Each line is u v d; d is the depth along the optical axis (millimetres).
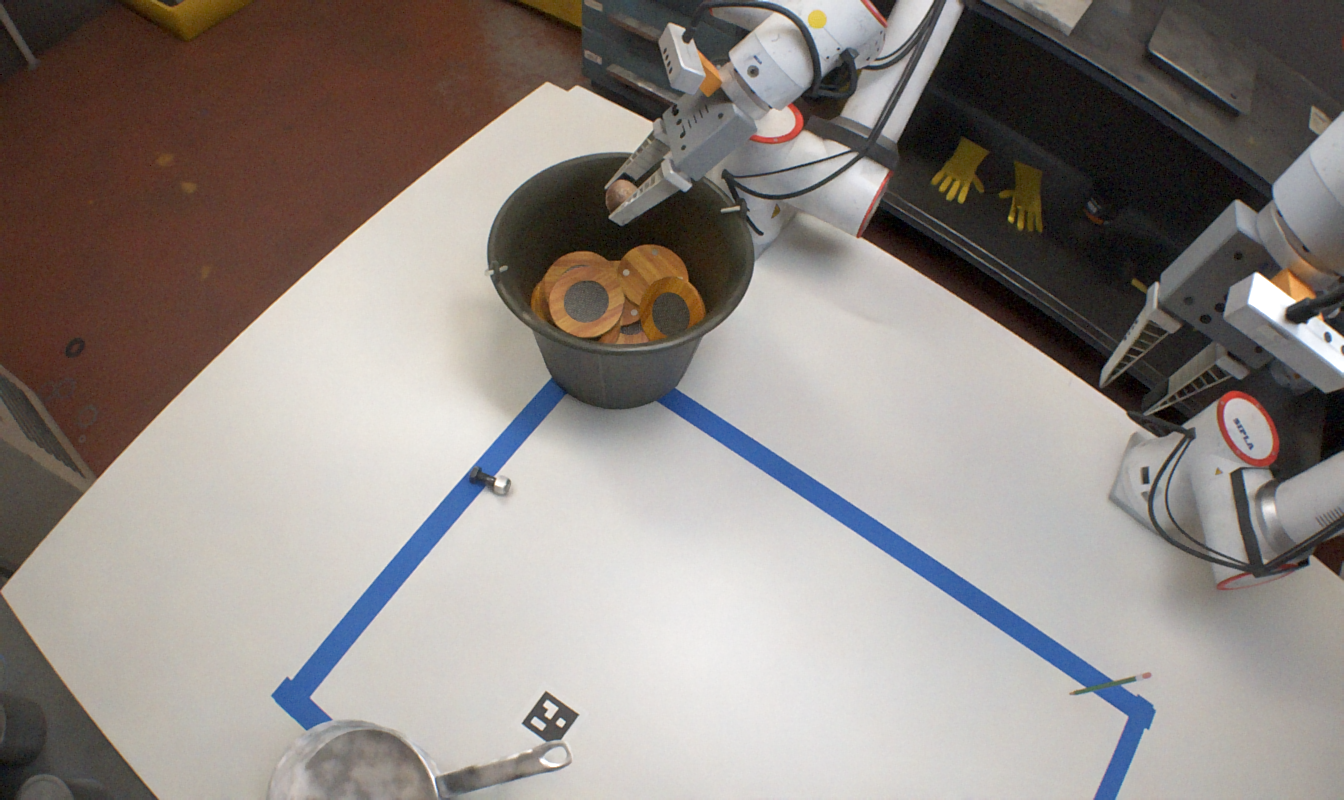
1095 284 1882
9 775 881
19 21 2231
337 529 921
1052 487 1027
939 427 1056
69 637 816
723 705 865
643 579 927
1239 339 421
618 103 2342
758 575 940
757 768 834
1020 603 945
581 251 1033
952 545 976
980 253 1883
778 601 926
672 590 923
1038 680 899
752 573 940
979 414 1071
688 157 699
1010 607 942
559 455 992
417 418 999
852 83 638
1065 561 977
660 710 857
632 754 832
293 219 2041
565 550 935
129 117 2229
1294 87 1377
